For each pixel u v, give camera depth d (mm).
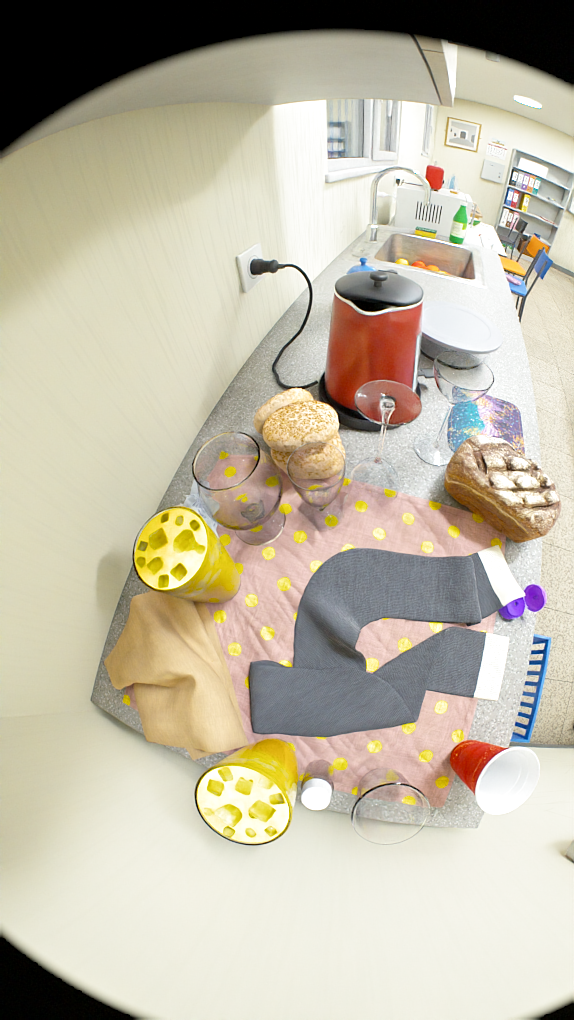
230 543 435
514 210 2316
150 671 314
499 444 376
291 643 389
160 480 448
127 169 104
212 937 75
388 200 1041
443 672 370
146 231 201
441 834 301
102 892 71
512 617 381
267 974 51
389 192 993
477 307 666
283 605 405
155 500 449
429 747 340
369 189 744
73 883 62
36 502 232
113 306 231
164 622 361
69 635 310
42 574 257
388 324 330
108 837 134
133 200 150
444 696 362
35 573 246
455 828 319
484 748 282
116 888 83
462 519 444
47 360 186
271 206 371
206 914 98
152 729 323
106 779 216
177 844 172
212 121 112
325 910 135
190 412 466
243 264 399
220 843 200
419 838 288
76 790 168
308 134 272
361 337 351
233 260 380
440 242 899
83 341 218
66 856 83
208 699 307
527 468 359
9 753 143
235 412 519
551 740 1055
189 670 315
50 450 234
